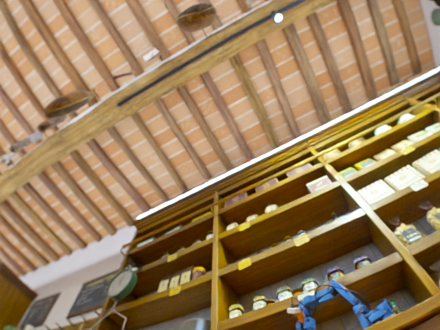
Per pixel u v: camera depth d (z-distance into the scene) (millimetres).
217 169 2898
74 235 3192
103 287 2218
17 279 2596
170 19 2227
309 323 844
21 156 2674
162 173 2897
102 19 2137
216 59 2058
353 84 2526
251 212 1907
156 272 1768
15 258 3457
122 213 3030
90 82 2434
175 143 2744
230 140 2750
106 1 2129
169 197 3039
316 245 1305
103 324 1465
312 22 2211
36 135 2150
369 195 1349
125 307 1477
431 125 1647
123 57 2351
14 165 2421
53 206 3052
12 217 3026
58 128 2617
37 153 2356
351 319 1041
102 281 2315
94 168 2841
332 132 2007
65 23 2185
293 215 1585
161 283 1592
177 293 1399
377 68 2459
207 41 1998
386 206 1215
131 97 2142
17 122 2568
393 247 987
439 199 1215
